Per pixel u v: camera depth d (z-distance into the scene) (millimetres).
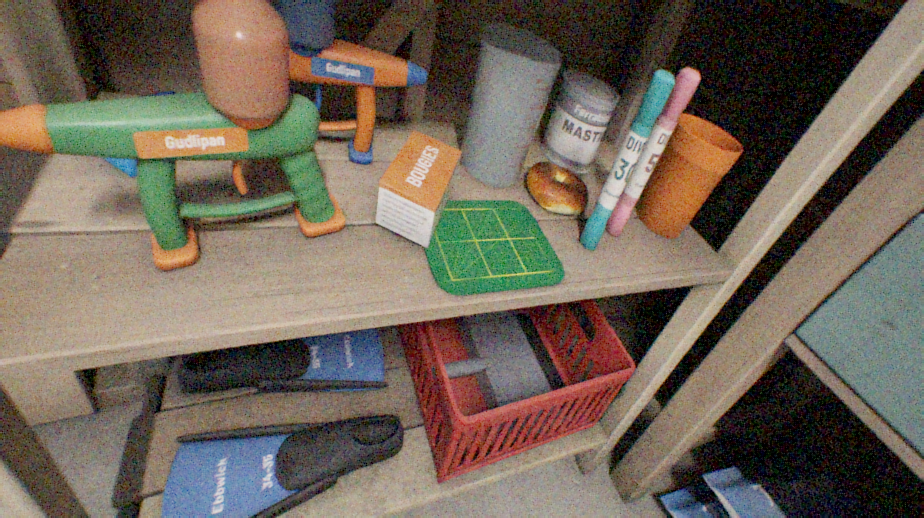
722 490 779
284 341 748
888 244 493
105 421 744
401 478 672
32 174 373
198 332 311
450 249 446
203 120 298
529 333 947
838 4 904
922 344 474
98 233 354
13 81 456
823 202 988
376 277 395
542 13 671
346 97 576
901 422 492
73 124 263
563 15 686
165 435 627
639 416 1057
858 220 517
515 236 493
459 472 682
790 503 769
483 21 644
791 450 1055
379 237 435
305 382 712
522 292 435
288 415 692
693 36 811
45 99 441
